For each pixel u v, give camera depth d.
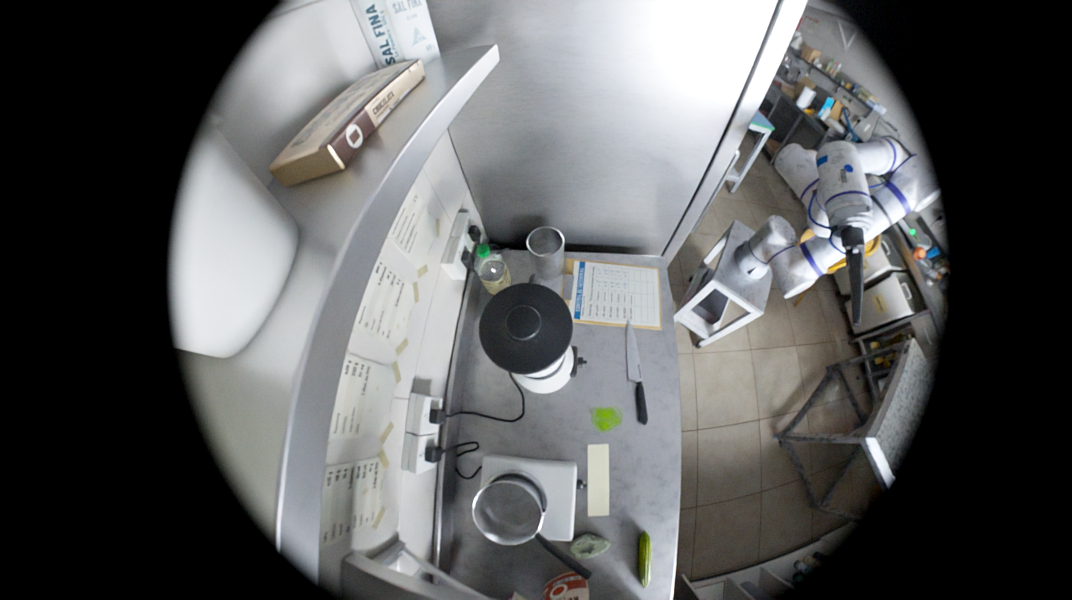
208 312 0.057
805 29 1.699
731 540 0.932
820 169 0.357
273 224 0.093
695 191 0.680
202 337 0.057
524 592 0.400
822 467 1.044
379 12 0.165
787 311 1.663
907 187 0.366
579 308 0.809
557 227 0.868
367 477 0.281
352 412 0.284
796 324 1.603
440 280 0.604
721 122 0.459
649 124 0.501
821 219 0.421
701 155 0.552
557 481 0.524
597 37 0.344
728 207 2.196
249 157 0.132
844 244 0.295
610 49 0.362
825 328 1.559
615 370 0.718
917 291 0.938
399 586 0.169
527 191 0.724
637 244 0.924
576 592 0.350
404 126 0.168
